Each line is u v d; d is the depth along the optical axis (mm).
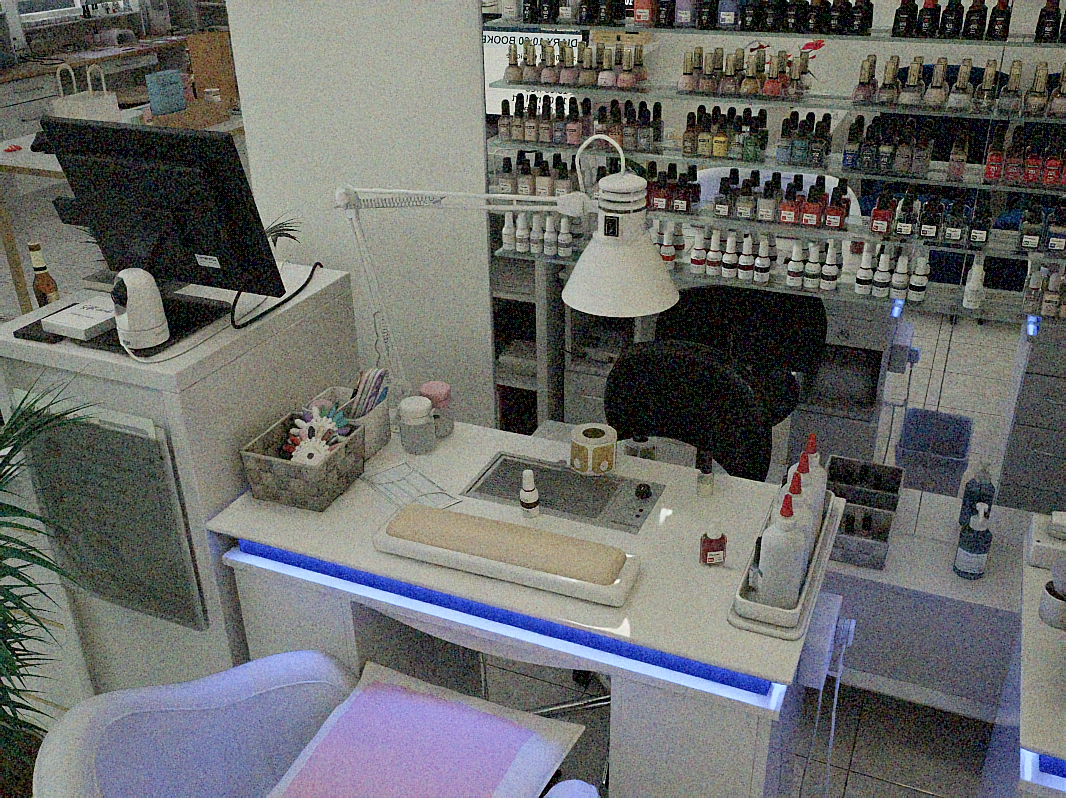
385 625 1717
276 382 1752
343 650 1651
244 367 1665
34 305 4629
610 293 1527
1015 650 1587
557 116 2056
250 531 1601
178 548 1681
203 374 1576
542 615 1409
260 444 1692
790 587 1345
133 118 4201
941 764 2156
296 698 1574
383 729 1479
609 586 1406
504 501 1664
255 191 2510
